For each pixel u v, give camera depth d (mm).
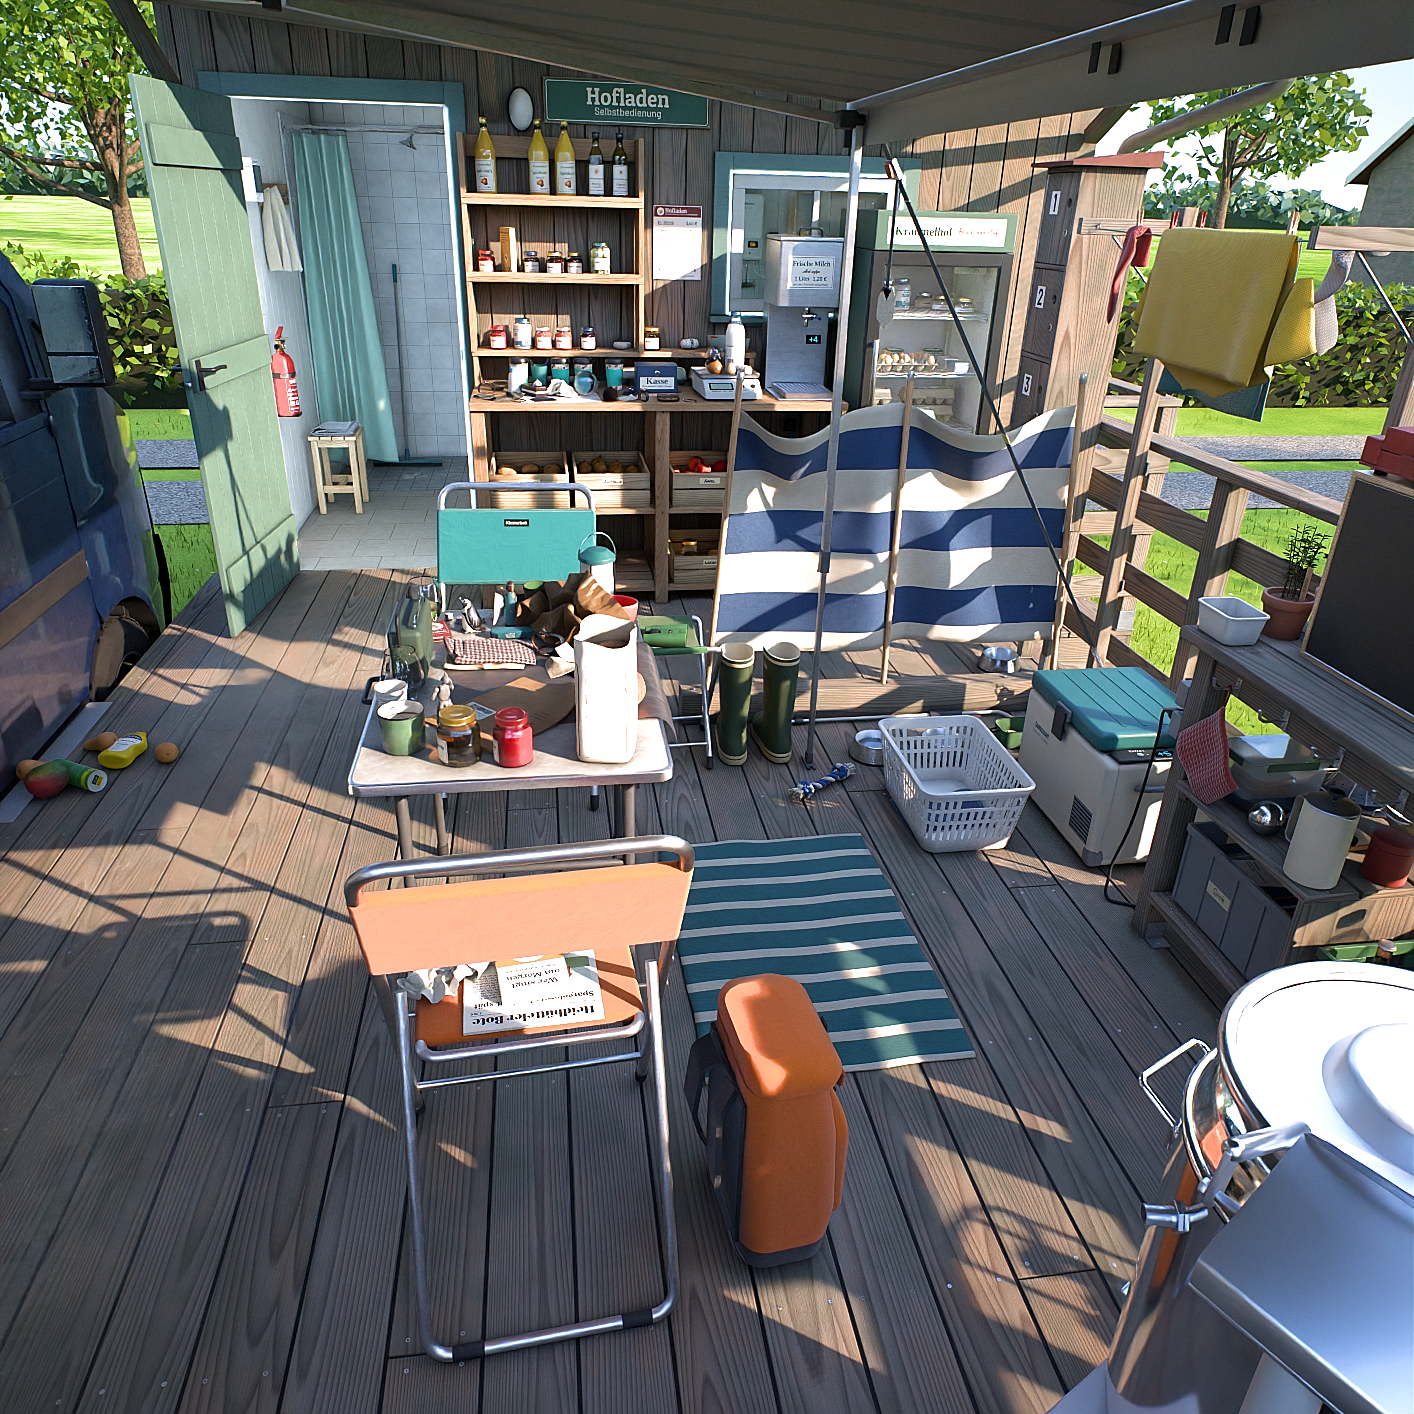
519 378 4505
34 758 3349
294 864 2865
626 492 4598
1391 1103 831
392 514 6022
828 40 1815
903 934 2648
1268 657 2230
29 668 3319
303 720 3646
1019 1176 1998
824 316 4707
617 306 4782
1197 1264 684
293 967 2485
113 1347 1660
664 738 2081
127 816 3061
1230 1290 667
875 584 3589
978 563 3712
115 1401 1587
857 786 3328
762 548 3575
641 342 4660
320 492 5938
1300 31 1149
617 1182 1963
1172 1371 946
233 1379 1620
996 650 4263
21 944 2534
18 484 3297
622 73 2220
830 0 1507
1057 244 3517
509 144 4408
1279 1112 852
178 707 3713
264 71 4205
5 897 2700
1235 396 2828
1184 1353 926
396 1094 2141
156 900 2704
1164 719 2908
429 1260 1809
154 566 4534
